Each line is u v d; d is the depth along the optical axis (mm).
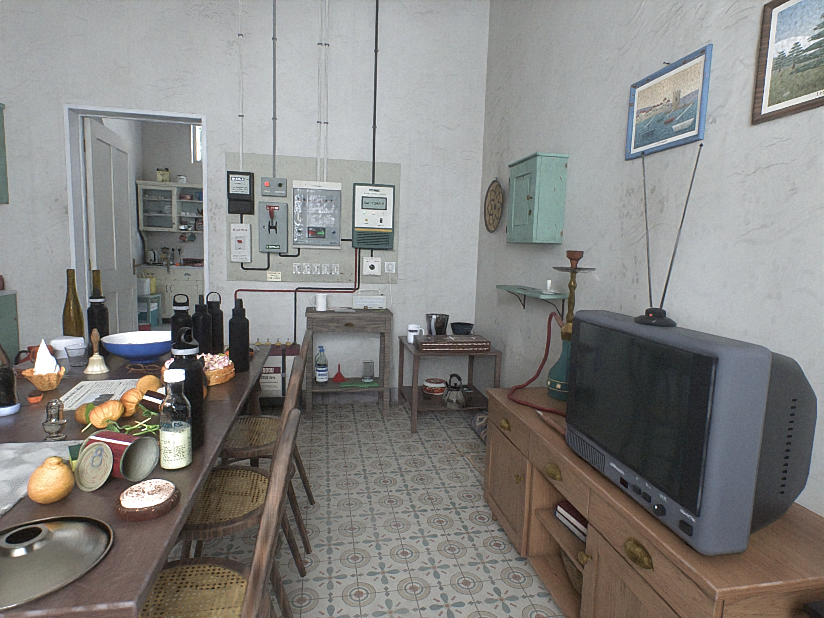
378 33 3477
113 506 848
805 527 1103
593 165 2192
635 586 1133
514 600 1682
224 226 3437
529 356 2848
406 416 3509
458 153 3696
